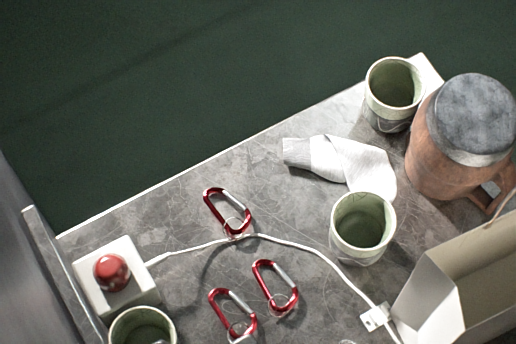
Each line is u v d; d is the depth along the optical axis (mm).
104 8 2323
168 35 2285
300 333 1054
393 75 1146
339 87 2218
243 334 1039
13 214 959
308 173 1141
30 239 1017
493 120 979
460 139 968
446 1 2331
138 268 1016
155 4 2326
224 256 1095
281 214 1118
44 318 736
